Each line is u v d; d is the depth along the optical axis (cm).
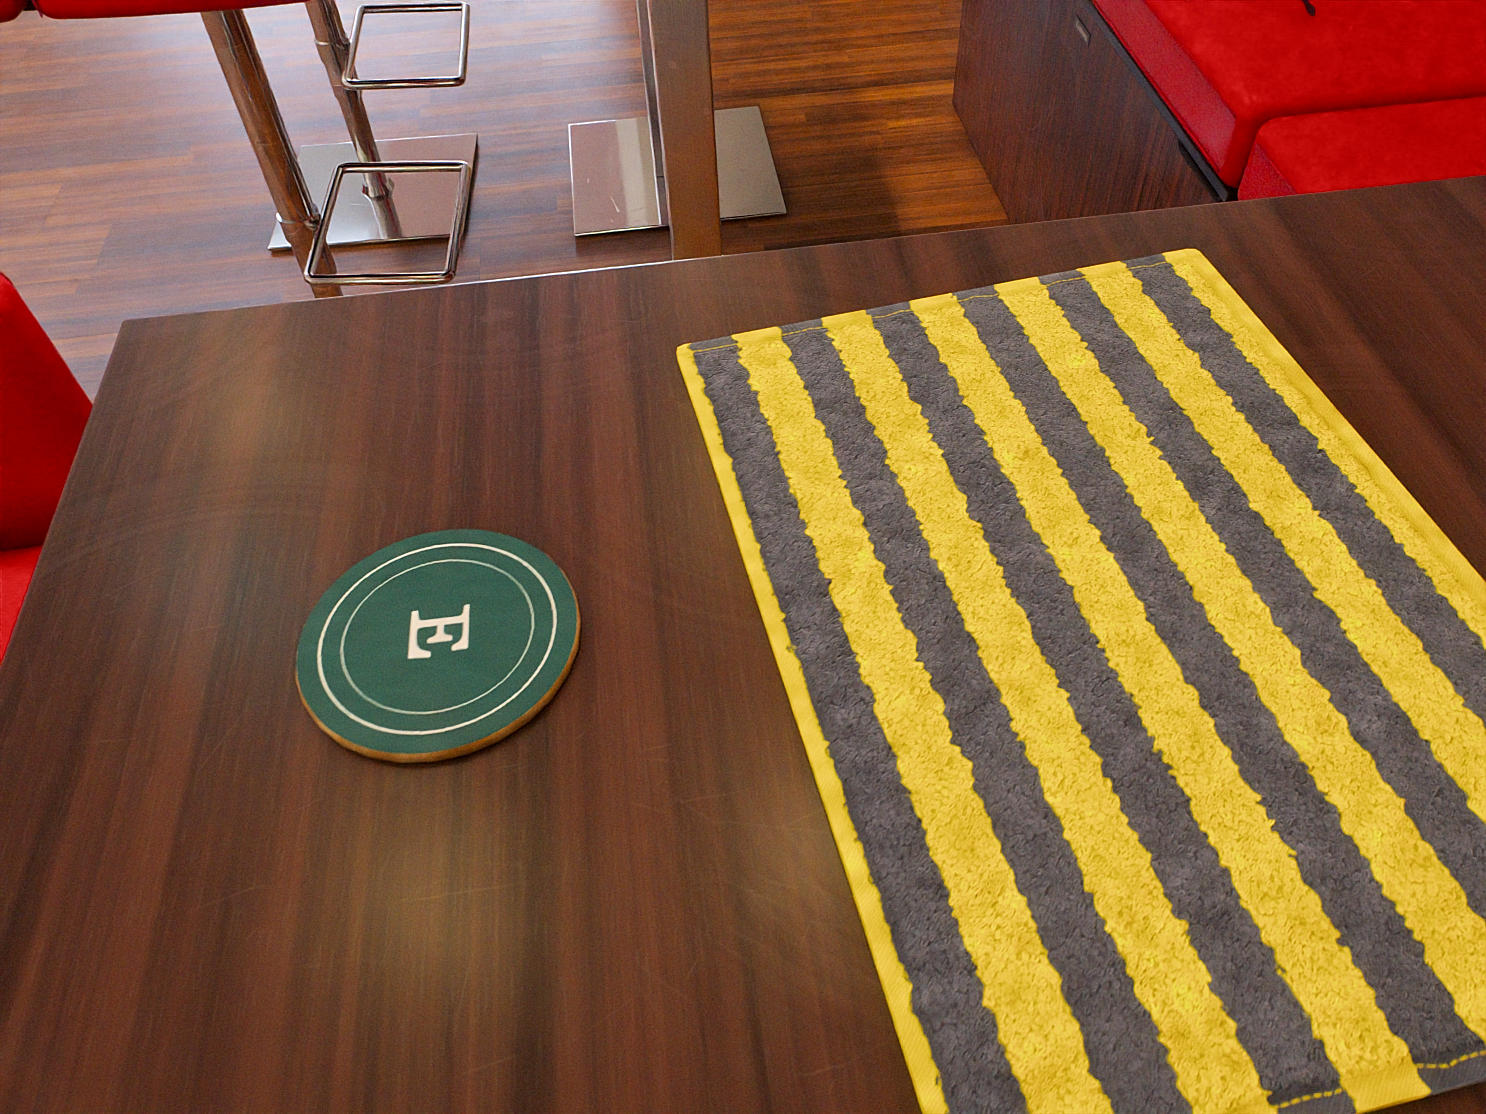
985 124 242.3
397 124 269.0
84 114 277.5
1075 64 190.4
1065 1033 29.8
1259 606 38.4
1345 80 127.2
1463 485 42.2
